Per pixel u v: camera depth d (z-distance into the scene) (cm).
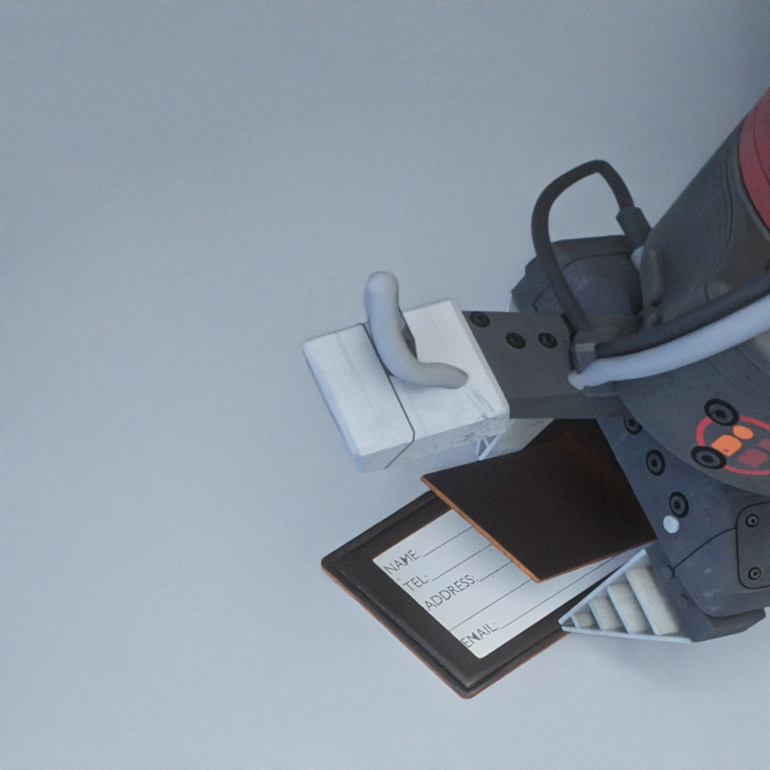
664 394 37.6
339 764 54.2
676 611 48.6
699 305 35.2
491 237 60.4
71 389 57.7
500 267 60.0
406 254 60.0
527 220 60.7
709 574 45.4
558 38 63.4
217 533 56.4
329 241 60.0
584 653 55.7
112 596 55.5
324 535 56.5
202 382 58.0
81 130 61.0
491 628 55.6
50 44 62.2
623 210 45.9
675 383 37.1
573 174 44.8
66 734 54.0
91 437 57.2
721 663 55.9
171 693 54.6
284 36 62.8
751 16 64.3
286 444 57.5
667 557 48.2
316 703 54.8
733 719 55.3
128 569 55.8
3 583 55.5
